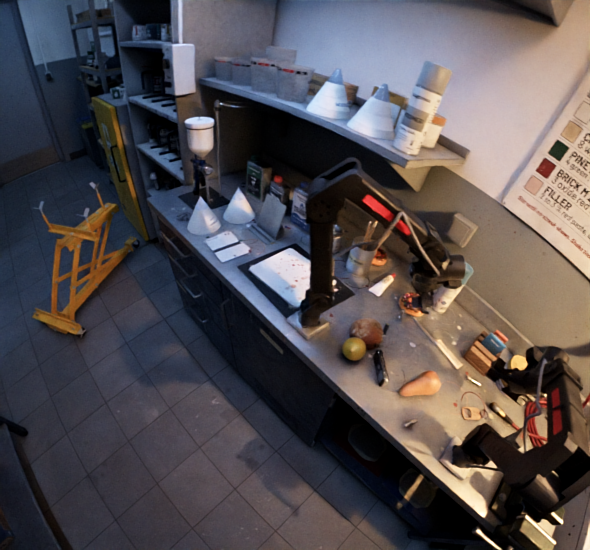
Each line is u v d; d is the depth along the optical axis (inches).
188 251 36.96
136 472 45.42
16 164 67.05
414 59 22.14
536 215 26.36
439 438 28.46
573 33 12.21
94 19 25.42
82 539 35.46
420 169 29.38
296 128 38.20
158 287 67.22
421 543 54.80
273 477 53.85
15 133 57.62
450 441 28.64
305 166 42.72
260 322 33.80
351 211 42.15
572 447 11.74
